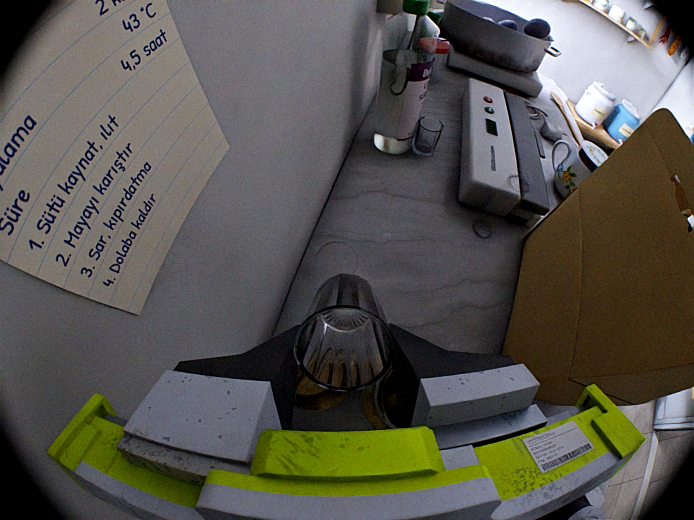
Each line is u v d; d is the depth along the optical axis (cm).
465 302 33.7
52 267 5.3
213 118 11.6
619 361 11.7
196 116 10.4
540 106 58.1
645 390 11.9
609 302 15.0
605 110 136.7
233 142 14.2
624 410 90.3
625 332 12.2
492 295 34.2
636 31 78.3
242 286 21.0
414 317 32.8
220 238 16.1
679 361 6.7
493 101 45.4
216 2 7.9
